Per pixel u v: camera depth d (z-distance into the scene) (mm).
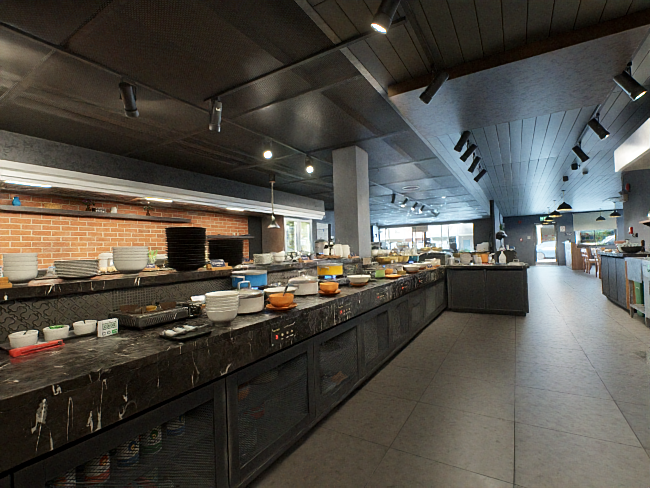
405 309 3661
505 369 2793
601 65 2296
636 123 3732
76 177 3873
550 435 1804
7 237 4139
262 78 2487
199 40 2042
